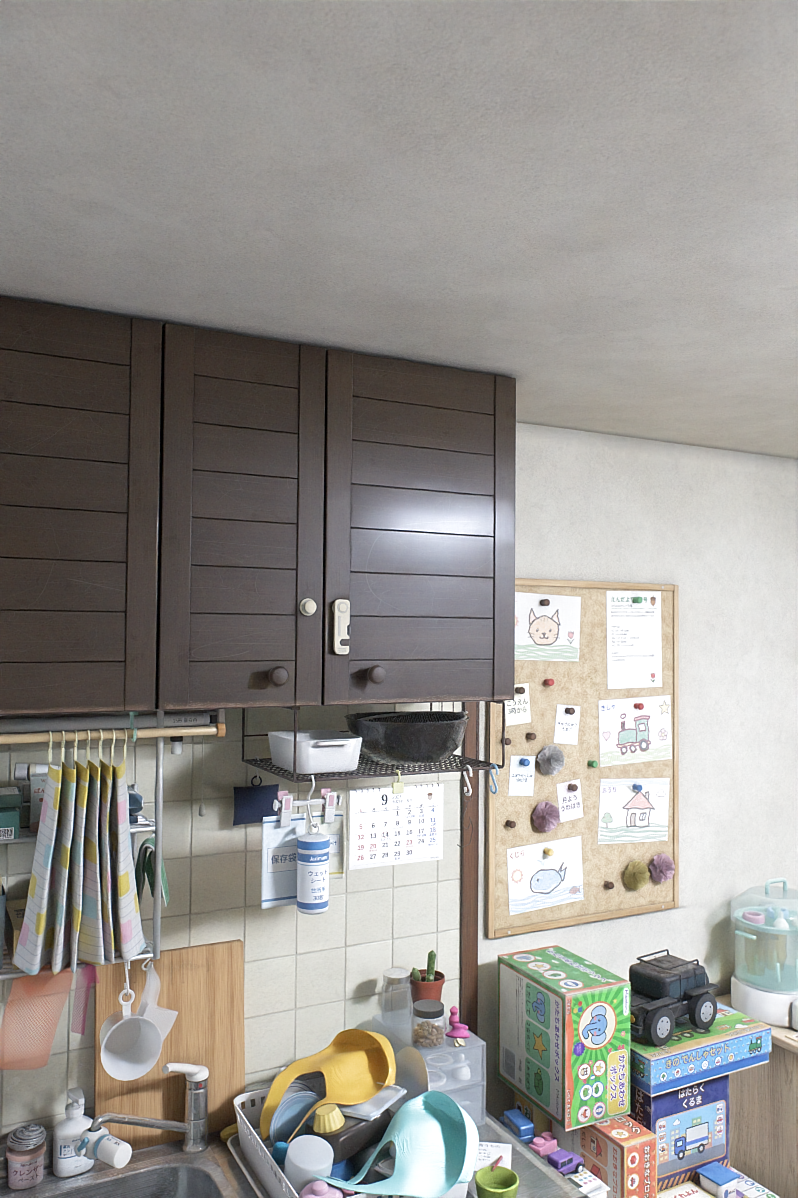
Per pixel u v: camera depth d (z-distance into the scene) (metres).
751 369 1.929
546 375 1.987
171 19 0.841
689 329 1.680
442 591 1.892
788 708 2.858
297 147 1.061
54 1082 1.875
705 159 1.080
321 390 1.779
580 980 2.130
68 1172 1.800
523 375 1.989
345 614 1.775
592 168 1.103
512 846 2.374
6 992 1.839
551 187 1.151
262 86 0.943
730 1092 2.558
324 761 1.842
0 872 1.840
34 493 1.543
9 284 1.490
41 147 1.066
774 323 1.644
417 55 0.891
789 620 2.870
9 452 1.528
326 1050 2.009
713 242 1.308
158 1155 1.881
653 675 2.600
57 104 0.979
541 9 0.823
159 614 1.633
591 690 2.501
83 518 1.578
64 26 0.852
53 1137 1.819
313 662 1.757
